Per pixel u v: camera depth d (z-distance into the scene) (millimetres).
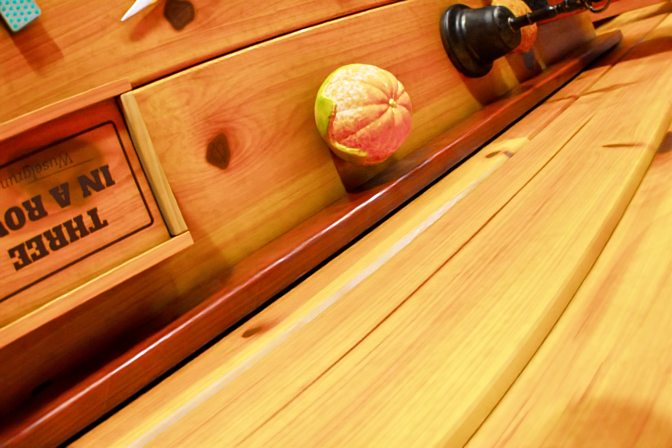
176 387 249
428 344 195
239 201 358
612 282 173
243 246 357
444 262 261
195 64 348
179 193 331
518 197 301
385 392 176
